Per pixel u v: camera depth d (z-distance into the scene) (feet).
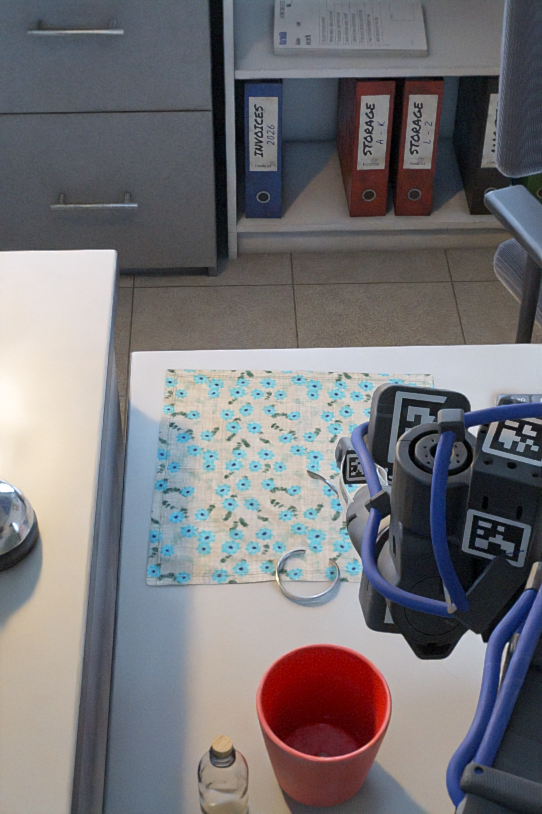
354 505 2.570
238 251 9.345
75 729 3.039
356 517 2.571
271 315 8.860
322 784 3.360
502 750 1.642
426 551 2.160
